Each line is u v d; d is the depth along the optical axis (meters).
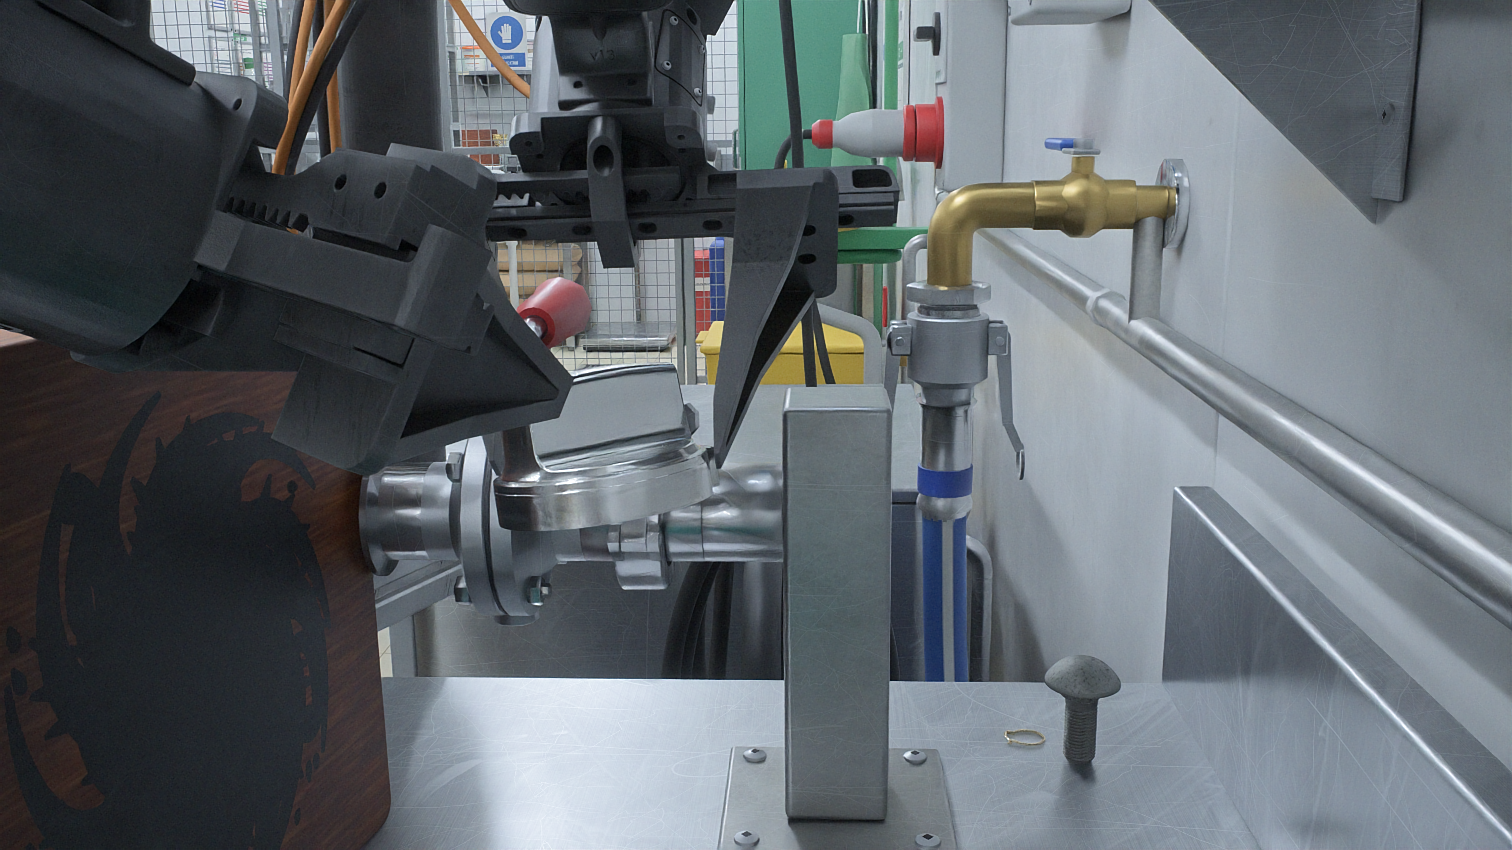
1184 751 0.584
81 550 0.357
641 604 1.130
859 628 0.499
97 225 0.226
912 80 2.925
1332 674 0.435
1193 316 0.739
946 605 0.819
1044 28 1.223
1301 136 0.488
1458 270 0.433
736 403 0.374
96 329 0.241
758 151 4.680
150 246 0.234
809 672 0.504
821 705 0.507
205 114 0.245
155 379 0.385
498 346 0.295
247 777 0.437
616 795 0.553
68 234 0.224
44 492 0.343
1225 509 0.592
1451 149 0.437
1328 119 0.486
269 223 0.276
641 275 7.436
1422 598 0.459
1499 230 0.406
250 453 0.432
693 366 5.497
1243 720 0.526
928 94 2.504
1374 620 0.498
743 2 4.592
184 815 0.405
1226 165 0.679
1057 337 1.159
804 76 4.615
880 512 0.489
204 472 0.409
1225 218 0.681
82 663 0.359
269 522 0.444
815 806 0.517
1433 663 0.450
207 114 0.246
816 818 0.519
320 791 0.482
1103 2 0.880
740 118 4.660
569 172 0.399
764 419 1.352
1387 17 0.477
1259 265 0.628
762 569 0.789
